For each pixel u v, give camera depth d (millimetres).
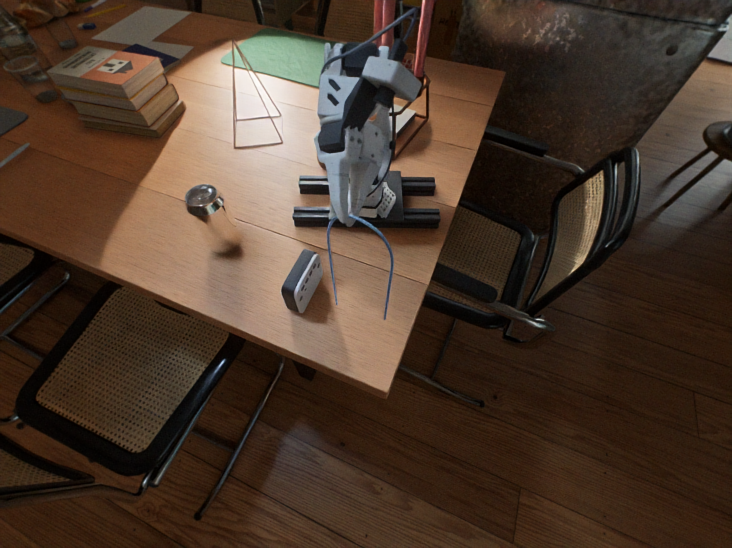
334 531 1010
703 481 1077
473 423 1173
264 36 1153
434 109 915
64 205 720
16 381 1257
